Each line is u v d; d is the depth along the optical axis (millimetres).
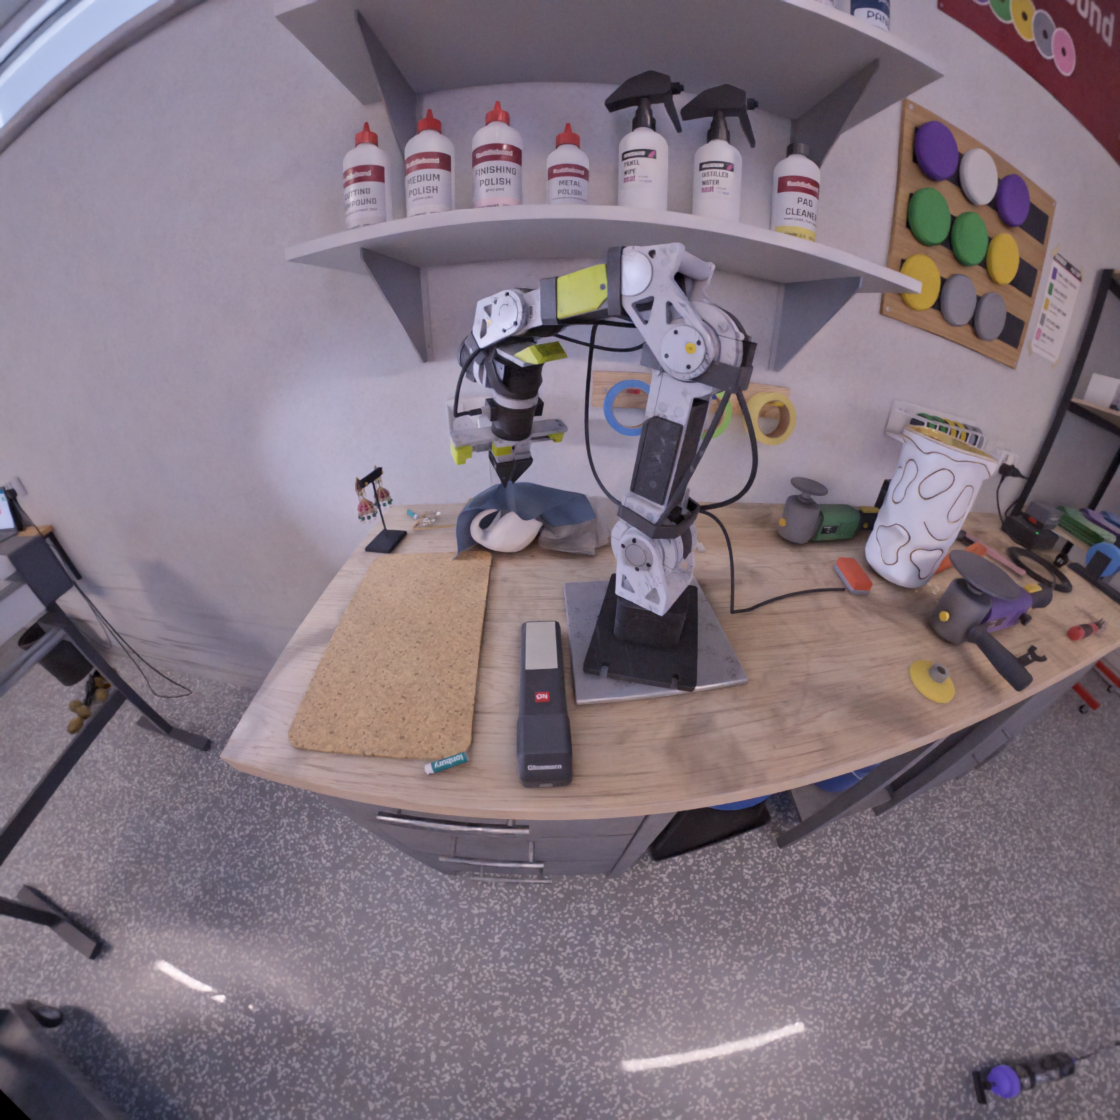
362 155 300
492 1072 350
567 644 440
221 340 531
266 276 481
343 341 579
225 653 1103
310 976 455
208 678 1203
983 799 739
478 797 275
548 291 295
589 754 317
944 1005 306
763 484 786
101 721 629
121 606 969
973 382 616
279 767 265
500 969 565
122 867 475
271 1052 274
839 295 413
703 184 363
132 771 744
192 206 362
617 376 638
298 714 317
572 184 356
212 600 941
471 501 537
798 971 501
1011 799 695
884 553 519
